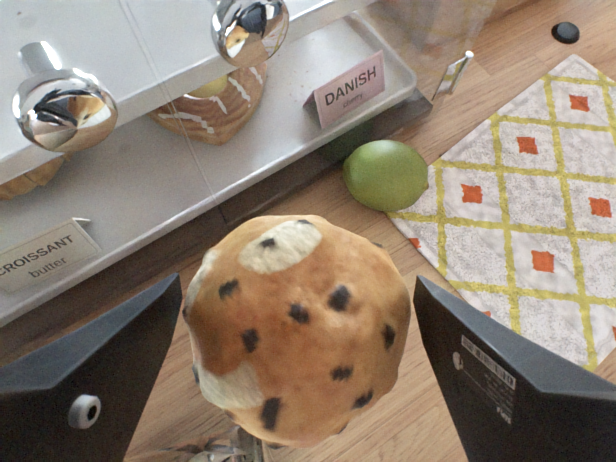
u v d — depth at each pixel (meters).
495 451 0.084
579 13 0.446
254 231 0.123
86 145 0.123
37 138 0.111
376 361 0.109
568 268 0.332
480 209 0.351
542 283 0.327
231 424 0.291
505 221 0.347
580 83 0.404
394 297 0.119
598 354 0.307
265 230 0.122
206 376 0.110
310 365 0.102
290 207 0.355
